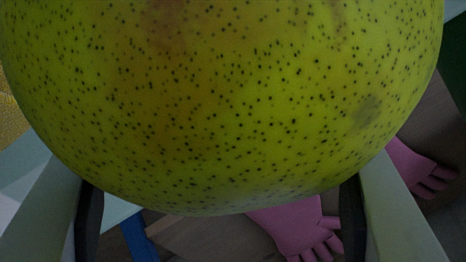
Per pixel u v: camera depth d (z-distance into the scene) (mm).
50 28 209
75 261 231
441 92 2123
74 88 209
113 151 213
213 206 218
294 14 200
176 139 207
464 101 1322
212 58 200
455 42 1294
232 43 199
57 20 208
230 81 201
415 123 2176
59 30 208
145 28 200
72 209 227
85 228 228
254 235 2293
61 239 217
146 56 201
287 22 200
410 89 219
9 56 222
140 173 214
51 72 212
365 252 231
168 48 200
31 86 218
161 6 199
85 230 229
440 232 2517
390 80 213
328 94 206
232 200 217
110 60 204
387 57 210
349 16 204
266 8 199
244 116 204
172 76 201
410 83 219
